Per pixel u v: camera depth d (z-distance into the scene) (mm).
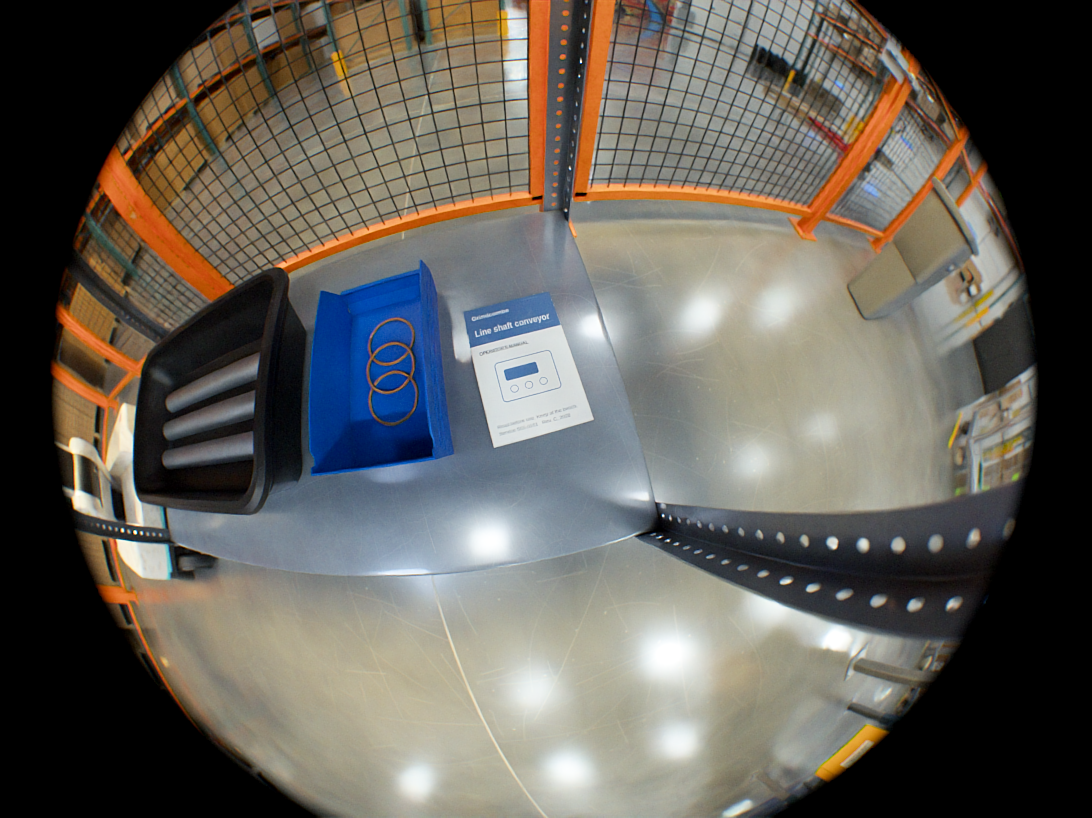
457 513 379
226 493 300
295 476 354
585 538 373
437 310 470
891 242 551
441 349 453
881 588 55
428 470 396
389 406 419
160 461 304
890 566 58
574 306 482
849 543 92
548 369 442
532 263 508
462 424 418
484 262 507
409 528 369
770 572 143
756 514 182
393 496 382
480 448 408
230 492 311
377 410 416
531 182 677
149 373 304
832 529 107
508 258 511
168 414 364
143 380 280
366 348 447
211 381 369
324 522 360
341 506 371
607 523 380
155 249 273
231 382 382
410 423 412
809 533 126
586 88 439
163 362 339
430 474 394
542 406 424
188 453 316
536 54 347
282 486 320
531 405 424
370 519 369
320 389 346
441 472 396
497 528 375
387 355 444
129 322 228
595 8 245
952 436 645
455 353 452
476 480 394
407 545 360
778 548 154
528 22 278
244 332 412
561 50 243
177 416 381
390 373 431
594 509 386
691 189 772
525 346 452
